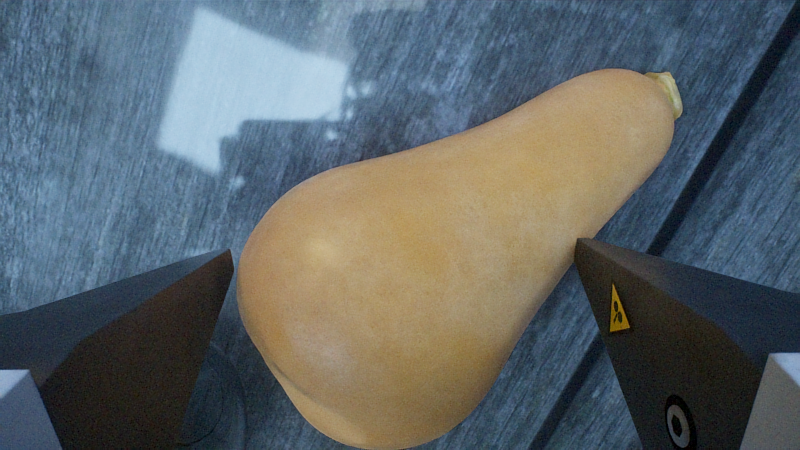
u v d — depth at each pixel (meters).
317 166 0.153
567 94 0.123
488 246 0.104
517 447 0.182
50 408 0.059
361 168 0.116
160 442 0.083
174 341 0.089
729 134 0.148
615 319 0.093
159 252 0.161
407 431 0.104
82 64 0.145
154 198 0.156
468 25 0.140
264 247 0.106
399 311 0.095
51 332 0.068
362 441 0.107
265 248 0.106
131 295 0.083
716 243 0.158
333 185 0.111
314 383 0.098
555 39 0.141
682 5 0.138
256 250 0.108
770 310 0.066
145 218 0.158
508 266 0.105
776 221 0.156
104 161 0.153
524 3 0.139
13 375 0.055
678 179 0.152
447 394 0.102
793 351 0.057
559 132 0.116
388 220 0.101
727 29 0.140
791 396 0.050
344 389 0.097
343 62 0.144
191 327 0.096
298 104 0.147
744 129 0.148
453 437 0.181
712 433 0.064
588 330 0.168
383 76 0.145
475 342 0.102
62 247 0.161
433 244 0.100
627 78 0.122
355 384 0.096
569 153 0.114
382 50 0.143
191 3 0.140
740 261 0.160
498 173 0.110
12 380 0.055
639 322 0.084
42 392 0.058
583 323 0.167
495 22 0.140
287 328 0.098
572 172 0.113
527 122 0.120
